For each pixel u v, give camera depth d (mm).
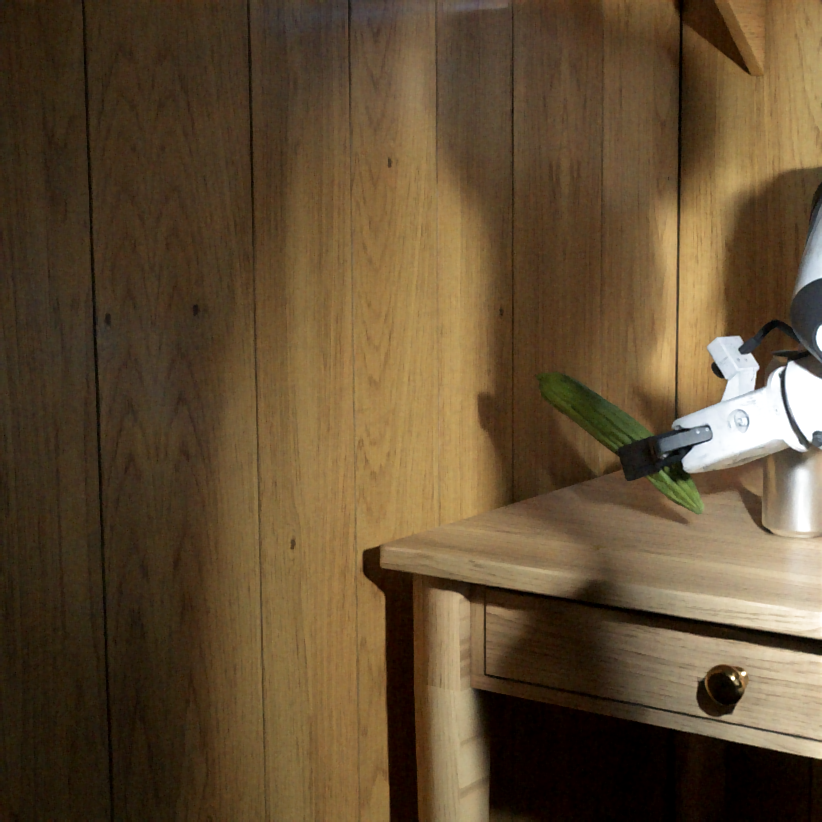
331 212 1528
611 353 1962
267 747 1514
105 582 1337
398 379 1630
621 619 1472
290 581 1522
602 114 1905
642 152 1985
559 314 1861
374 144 1571
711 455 1472
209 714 1448
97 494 1323
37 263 1256
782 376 1466
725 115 2018
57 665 1303
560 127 1833
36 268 1255
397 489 1642
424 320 1657
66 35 1261
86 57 1279
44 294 1263
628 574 1450
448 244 1680
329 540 1563
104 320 1314
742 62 1997
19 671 1272
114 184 1312
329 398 1547
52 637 1296
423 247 1646
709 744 2016
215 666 1449
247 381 1454
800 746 1390
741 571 1457
